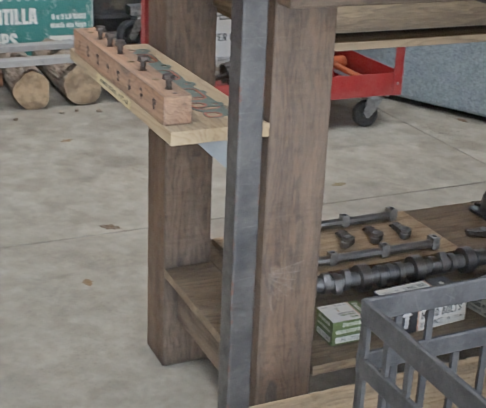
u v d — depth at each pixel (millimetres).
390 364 1026
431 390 1348
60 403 1669
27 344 1847
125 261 2203
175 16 1564
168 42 1575
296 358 1414
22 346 1839
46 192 2576
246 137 1111
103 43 1473
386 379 960
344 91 3111
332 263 1724
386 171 2840
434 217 1992
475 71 3297
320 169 1315
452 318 1574
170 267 1725
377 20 1412
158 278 1753
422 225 1919
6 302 1999
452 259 1721
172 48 1581
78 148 2918
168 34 1570
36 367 1773
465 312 1611
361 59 3390
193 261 1740
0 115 3193
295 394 1437
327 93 1278
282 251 1337
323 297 1640
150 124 1271
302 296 1379
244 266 1172
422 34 1440
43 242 2285
